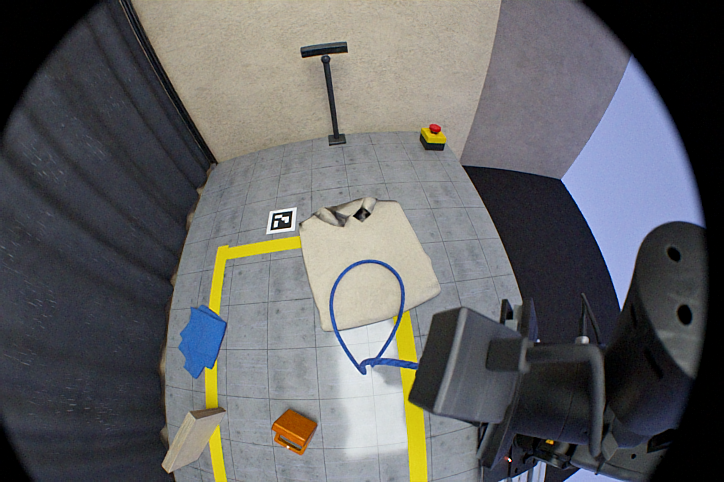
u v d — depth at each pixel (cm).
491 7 17.3
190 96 45.3
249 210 57.1
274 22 29.8
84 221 22.8
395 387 36.7
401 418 34.2
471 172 150.2
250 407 37.3
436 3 22.5
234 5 21.3
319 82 51.4
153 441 31.2
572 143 98.9
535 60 51.2
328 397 37.2
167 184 49.3
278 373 39.7
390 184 55.5
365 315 41.2
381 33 35.3
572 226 121.6
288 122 64.8
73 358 17.9
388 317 41.3
